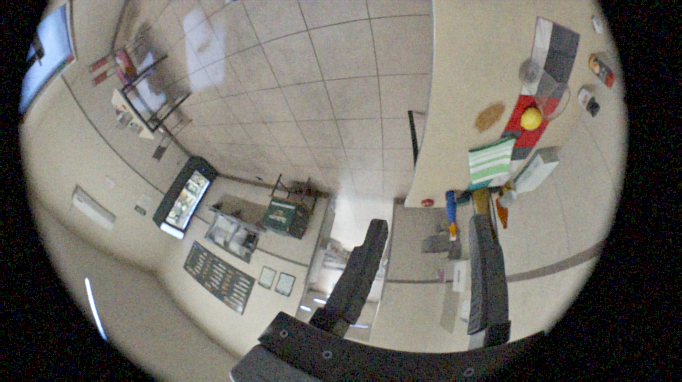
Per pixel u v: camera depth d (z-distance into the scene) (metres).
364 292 0.064
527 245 0.345
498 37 0.211
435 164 0.537
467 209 1.213
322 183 2.548
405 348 0.762
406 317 1.108
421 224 1.959
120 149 1.878
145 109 2.437
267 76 1.375
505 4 0.158
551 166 0.272
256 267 2.023
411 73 1.051
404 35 0.888
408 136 1.460
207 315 1.334
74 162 0.844
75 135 0.909
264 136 2.028
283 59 1.225
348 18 0.908
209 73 1.494
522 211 0.480
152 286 1.381
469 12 0.209
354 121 1.502
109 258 0.956
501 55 0.232
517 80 0.246
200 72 1.511
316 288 8.516
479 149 0.420
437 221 1.902
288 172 2.569
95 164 1.305
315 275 4.020
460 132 0.413
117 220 1.514
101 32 0.791
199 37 1.197
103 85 1.455
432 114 0.403
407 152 1.611
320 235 2.289
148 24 1.118
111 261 0.945
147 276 1.560
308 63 1.205
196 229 2.690
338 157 1.950
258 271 1.970
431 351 0.540
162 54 1.423
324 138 1.769
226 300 1.579
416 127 1.364
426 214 2.034
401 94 1.189
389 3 0.778
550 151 0.288
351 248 7.935
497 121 0.343
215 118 2.050
